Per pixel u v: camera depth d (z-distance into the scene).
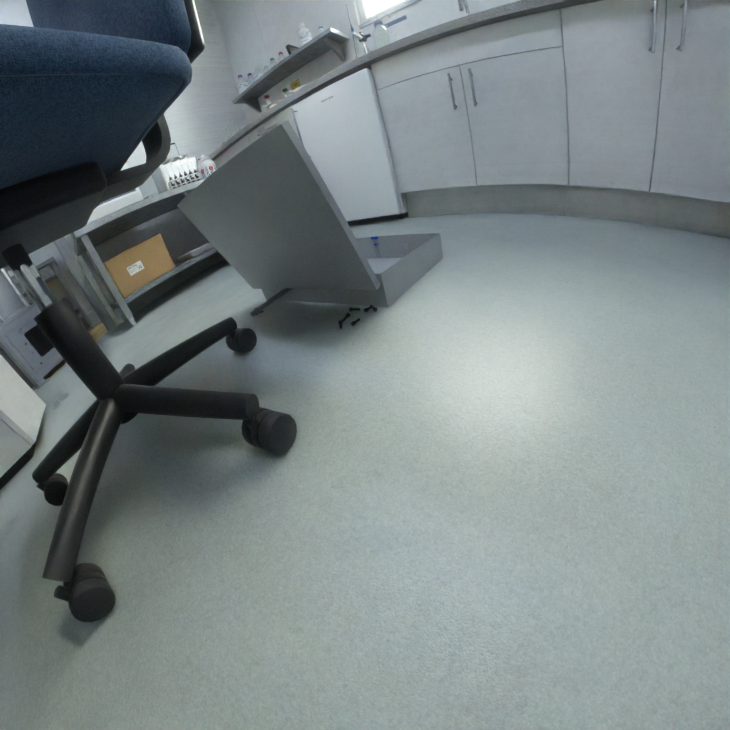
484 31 0.563
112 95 0.114
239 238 0.526
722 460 0.143
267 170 0.327
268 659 0.140
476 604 0.151
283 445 0.299
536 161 0.844
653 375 0.249
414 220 1.304
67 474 0.360
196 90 1.392
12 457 0.391
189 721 0.097
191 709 0.105
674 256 0.491
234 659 0.140
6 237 0.135
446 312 0.476
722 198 0.470
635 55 0.378
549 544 0.167
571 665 0.097
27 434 0.430
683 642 0.075
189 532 0.242
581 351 0.319
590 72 0.496
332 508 0.243
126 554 0.222
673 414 0.202
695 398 0.202
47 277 1.603
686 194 0.554
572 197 0.895
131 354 0.809
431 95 0.851
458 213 1.252
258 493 0.271
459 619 0.146
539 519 0.186
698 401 0.198
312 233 0.424
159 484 0.305
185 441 0.364
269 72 1.309
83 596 0.144
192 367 0.557
